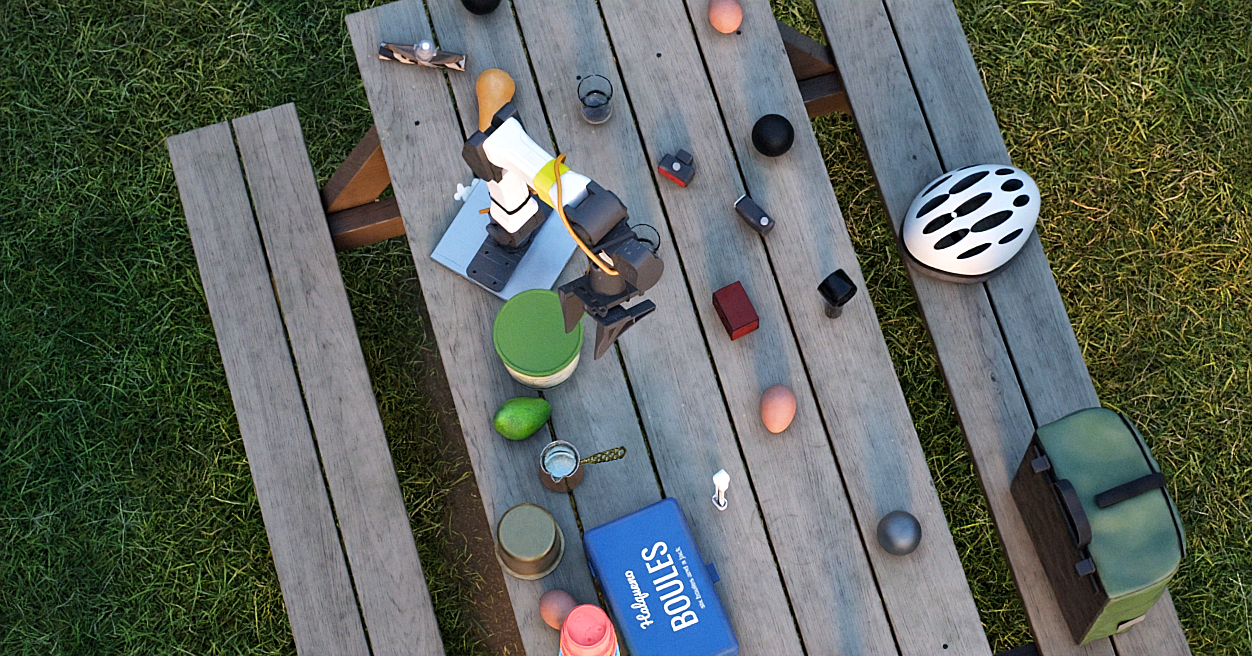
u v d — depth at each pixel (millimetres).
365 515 4698
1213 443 5161
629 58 4640
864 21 4983
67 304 5287
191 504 5156
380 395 5229
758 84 4620
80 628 5082
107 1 5509
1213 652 5039
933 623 4315
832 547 4358
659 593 4244
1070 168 5354
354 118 5414
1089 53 5425
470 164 4173
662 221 4543
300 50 5465
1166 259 5280
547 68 4637
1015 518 4676
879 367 4454
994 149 4897
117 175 5386
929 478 4392
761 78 4624
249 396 4772
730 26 4609
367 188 4868
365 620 4640
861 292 4496
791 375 4452
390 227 4951
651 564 4259
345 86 5439
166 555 5118
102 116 5428
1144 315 5251
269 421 4756
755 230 4530
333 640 4629
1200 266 5283
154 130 5416
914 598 4329
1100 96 5403
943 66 4951
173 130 5407
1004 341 4805
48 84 5444
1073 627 4570
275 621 5090
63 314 5293
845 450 4410
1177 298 5263
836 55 4962
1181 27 5448
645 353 4469
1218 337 5236
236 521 5154
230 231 4872
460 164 4583
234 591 5110
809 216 4541
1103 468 4335
